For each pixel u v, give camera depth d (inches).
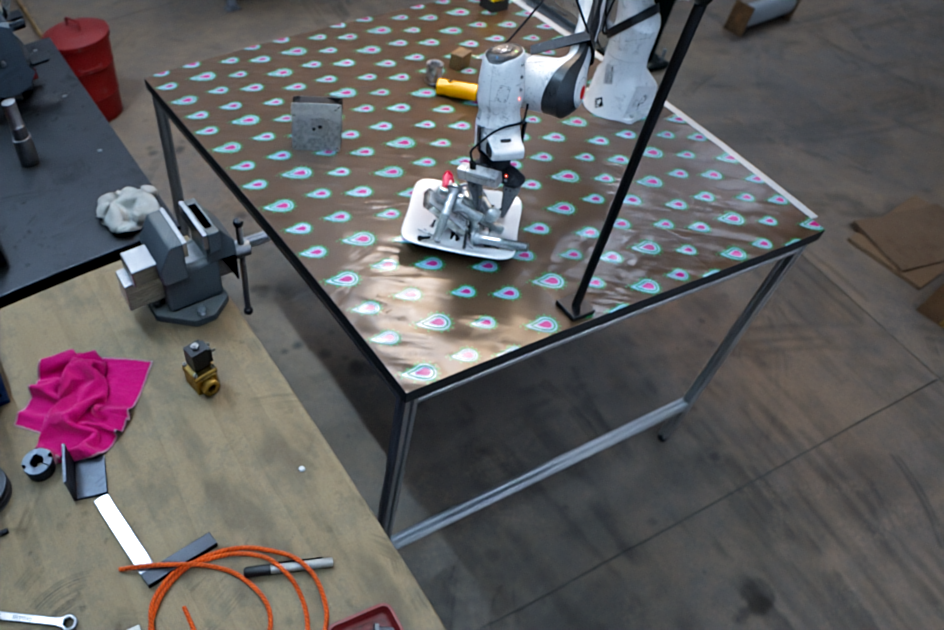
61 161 59.77
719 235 54.32
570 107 43.31
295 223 55.07
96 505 43.37
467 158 58.79
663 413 78.48
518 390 90.69
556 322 49.80
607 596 78.20
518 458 86.18
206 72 66.79
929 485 83.58
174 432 45.64
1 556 42.27
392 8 139.41
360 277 52.07
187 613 40.02
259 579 41.08
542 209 55.54
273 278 100.63
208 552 41.90
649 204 56.01
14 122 55.55
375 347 48.95
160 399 46.85
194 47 133.65
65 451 42.62
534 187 56.89
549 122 61.49
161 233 44.10
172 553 41.95
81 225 55.34
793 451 86.15
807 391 90.47
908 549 79.64
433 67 62.90
